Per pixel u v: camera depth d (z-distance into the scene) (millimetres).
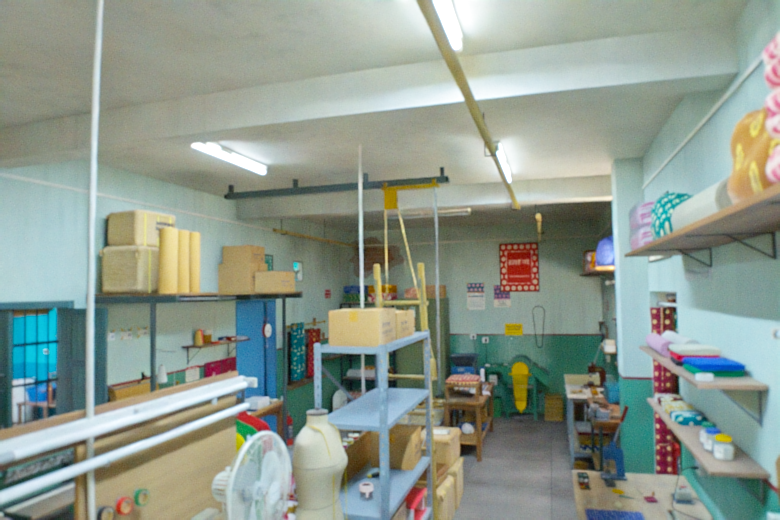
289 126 2858
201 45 2355
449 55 1707
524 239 9057
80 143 3185
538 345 8914
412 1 2030
